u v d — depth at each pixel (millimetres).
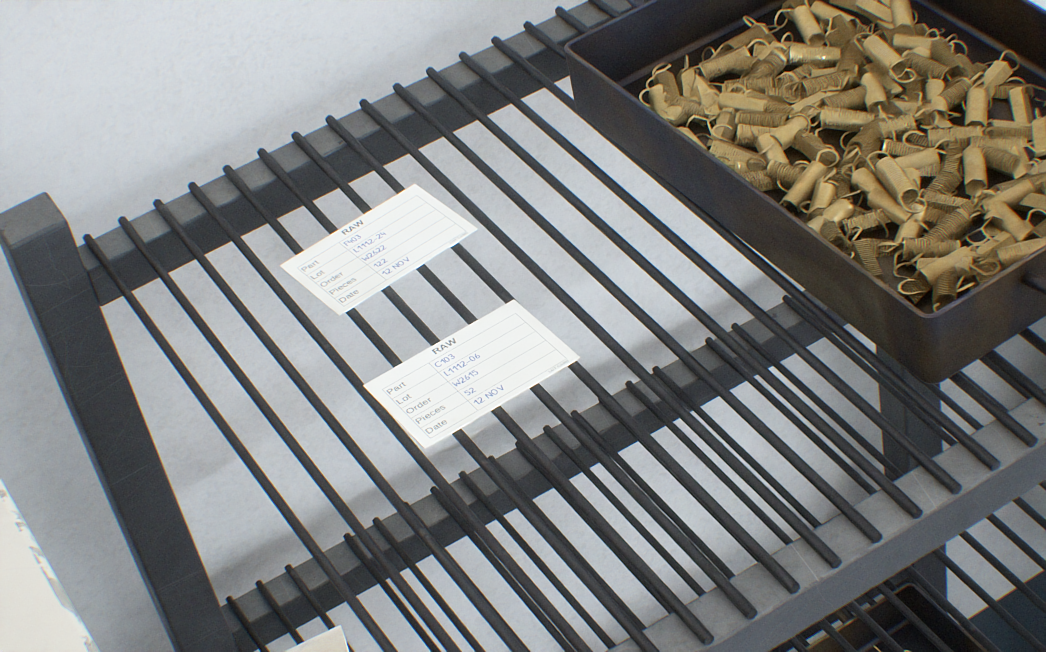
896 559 1027
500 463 1592
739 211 1169
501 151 1529
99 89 1327
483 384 1134
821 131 1245
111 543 1532
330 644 727
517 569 1033
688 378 1626
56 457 1464
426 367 1152
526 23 1391
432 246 1230
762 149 1222
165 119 1366
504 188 1262
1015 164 1177
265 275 1239
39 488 1470
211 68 1363
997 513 2125
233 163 1413
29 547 813
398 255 1229
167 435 1506
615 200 1614
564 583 1822
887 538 1015
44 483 1470
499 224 1566
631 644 993
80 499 1495
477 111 1325
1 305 1373
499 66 1368
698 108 1270
